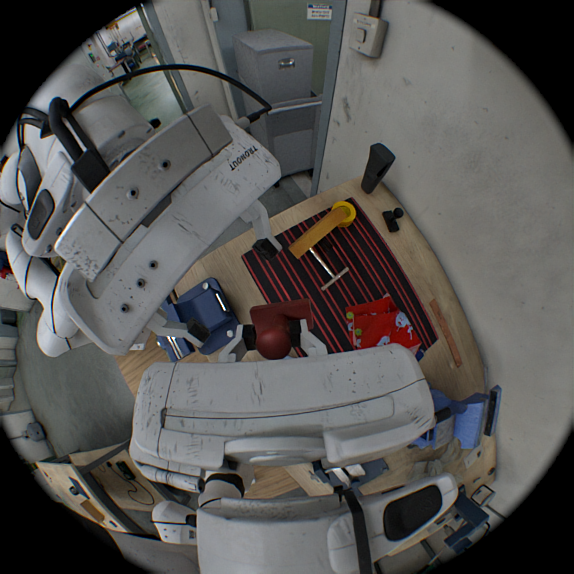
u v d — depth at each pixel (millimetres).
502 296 337
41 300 225
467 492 354
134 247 115
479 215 321
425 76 205
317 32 733
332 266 533
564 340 139
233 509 55
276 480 523
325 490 426
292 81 696
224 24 498
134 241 115
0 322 974
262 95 743
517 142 133
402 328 491
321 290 524
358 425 95
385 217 539
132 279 115
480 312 436
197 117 65
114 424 1235
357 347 488
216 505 305
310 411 108
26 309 1330
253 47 488
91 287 101
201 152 75
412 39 140
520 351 299
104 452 954
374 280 526
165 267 126
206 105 65
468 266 426
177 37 522
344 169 730
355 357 133
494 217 282
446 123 257
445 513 291
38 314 1419
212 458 82
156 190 69
